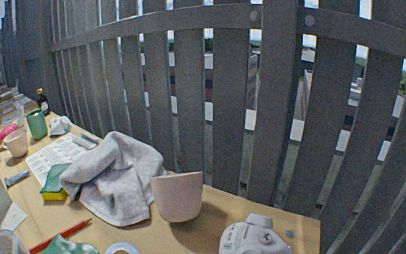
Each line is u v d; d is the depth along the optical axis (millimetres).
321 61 327
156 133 635
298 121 1438
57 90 1034
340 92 327
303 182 439
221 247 247
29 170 395
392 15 212
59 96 1027
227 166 538
